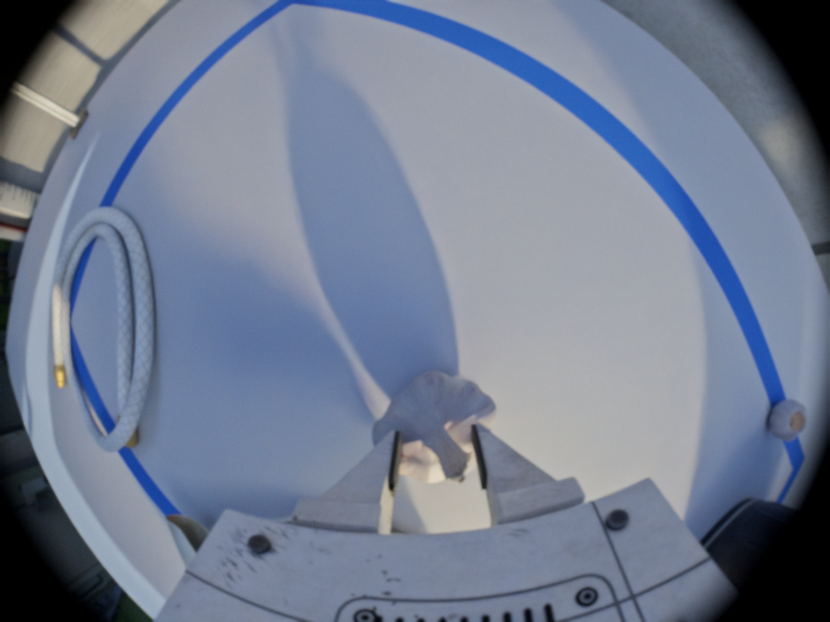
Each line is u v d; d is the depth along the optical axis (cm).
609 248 16.2
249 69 19.1
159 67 21.1
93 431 15.7
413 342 16.7
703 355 15.0
